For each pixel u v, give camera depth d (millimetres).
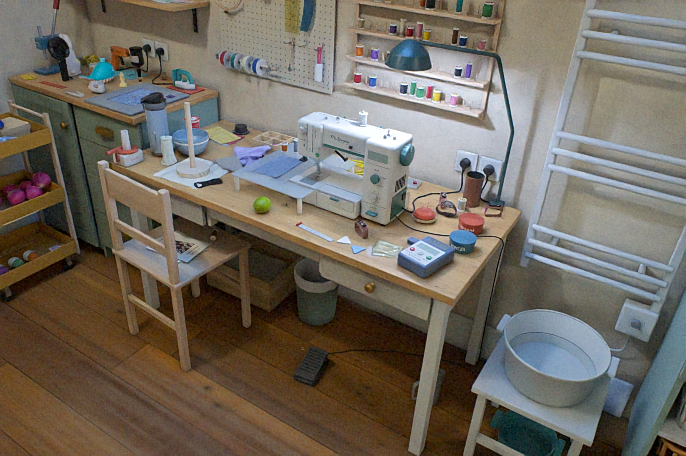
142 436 2043
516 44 1871
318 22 2228
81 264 2933
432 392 1881
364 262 1740
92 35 3051
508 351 1797
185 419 2117
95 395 2194
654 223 1868
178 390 2236
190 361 2375
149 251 2274
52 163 2831
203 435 2059
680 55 1635
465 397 2279
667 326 1988
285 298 2773
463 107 2024
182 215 2182
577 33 1758
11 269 2692
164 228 1972
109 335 2487
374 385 2311
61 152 2740
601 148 1861
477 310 2304
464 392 2302
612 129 1818
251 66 2395
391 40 2110
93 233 2886
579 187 1954
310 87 2380
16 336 2452
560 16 1764
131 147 2261
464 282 1675
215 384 2273
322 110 2419
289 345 2489
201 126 2670
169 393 2221
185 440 2037
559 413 1740
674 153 1749
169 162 2261
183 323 2204
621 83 1749
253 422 2121
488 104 2008
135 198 2026
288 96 2488
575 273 2000
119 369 2317
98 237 2985
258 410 2170
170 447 2009
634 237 1922
